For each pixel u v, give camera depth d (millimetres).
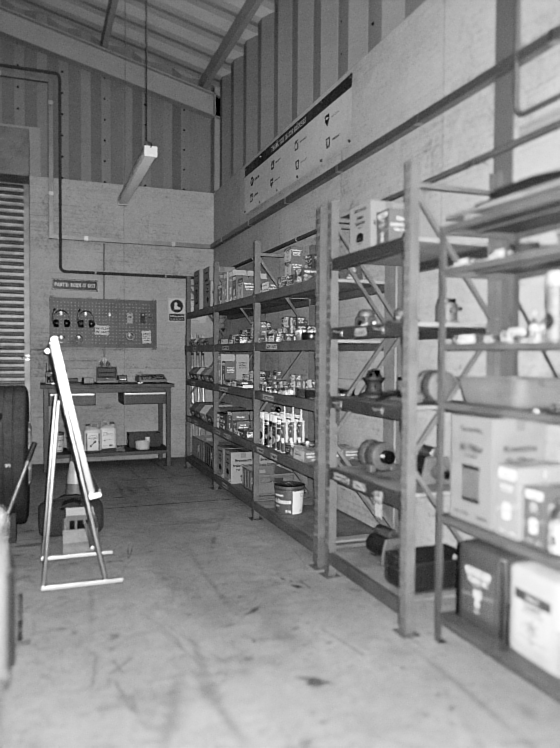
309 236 4890
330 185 4709
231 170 7226
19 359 7195
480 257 3047
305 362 5160
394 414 2919
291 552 4042
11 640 2463
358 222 3405
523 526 2368
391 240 2936
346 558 3490
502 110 2949
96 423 7104
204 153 7804
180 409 7760
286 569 3721
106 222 7394
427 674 2505
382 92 3995
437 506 2779
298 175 5252
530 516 2334
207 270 6520
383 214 3149
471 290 2942
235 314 6817
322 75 4940
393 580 3083
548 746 2047
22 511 4389
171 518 4862
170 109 7645
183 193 7693
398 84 3818
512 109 2887
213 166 7690
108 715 2208
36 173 7119
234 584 3473
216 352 5900
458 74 3275
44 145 7172
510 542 2362
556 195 2136
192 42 6968
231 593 3342
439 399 2761
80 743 2048
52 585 3376
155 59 7592
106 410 7458
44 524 3844
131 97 7484
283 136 5558
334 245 3541
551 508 2283
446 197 3373
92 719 2183
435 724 2165
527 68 2815
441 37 3411
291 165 5389
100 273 7299
